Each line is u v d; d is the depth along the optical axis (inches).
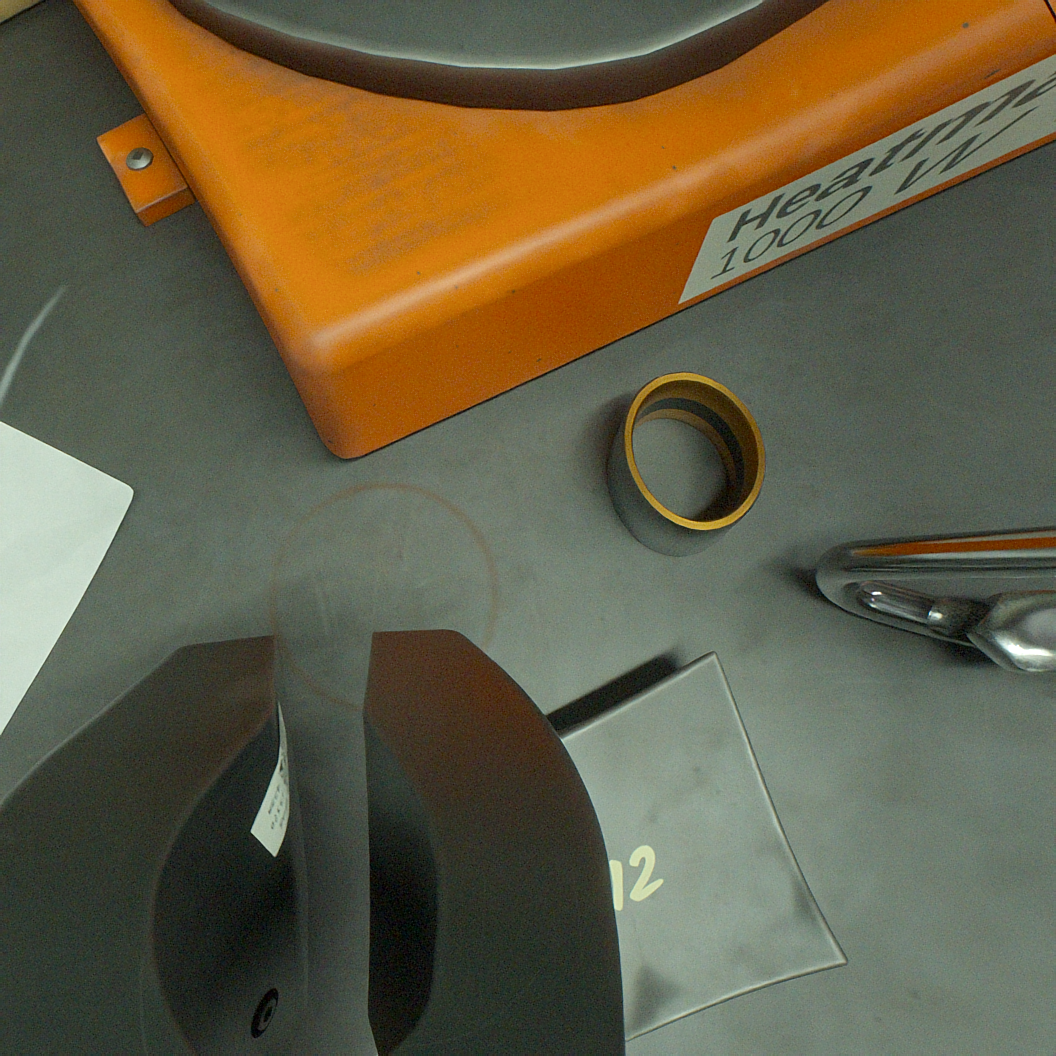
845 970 5.64
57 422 10.91
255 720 4.03
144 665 9.80
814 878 5.90
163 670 4.81
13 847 3.60
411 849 3.38
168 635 9.74
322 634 8.94
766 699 6.45
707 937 5.65
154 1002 2.71
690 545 6.76
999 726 5.49
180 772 3.78
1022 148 5.64
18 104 12.32
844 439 6.39
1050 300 5.85
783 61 4.89
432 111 6.32
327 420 7.69
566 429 8.01
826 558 5.72
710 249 5.88
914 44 4.55
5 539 10.84
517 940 2.39
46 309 11.32
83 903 3.19
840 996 5.62
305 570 9.15
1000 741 5.47
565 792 2.87
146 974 2.82
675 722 6.24
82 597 10.31
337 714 8.71
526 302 6.26
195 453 9.99
